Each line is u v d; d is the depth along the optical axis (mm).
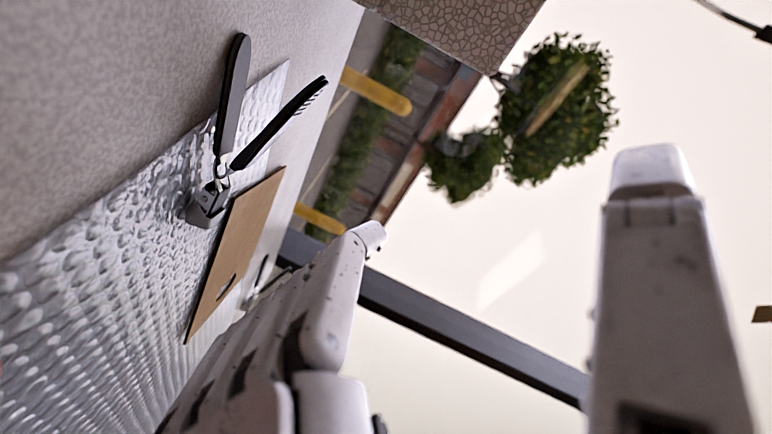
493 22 199
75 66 86
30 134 83
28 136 83
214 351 122
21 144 82
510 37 202
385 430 75
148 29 102
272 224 459
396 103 2691
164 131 133
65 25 79
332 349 75
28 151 85
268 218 413
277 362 76
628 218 61
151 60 109
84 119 95
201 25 123
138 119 116
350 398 67
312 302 85
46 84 81
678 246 51
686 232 52
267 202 339
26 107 79
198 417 87
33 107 81
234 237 280
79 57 86
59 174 96
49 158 91
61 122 89
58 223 105
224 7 131
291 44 215
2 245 91
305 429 58
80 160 101
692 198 58
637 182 68
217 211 191
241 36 147
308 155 469
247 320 120
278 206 438
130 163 123
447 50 215
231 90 153
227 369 98
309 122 375
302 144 396
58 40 79
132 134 116
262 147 161
